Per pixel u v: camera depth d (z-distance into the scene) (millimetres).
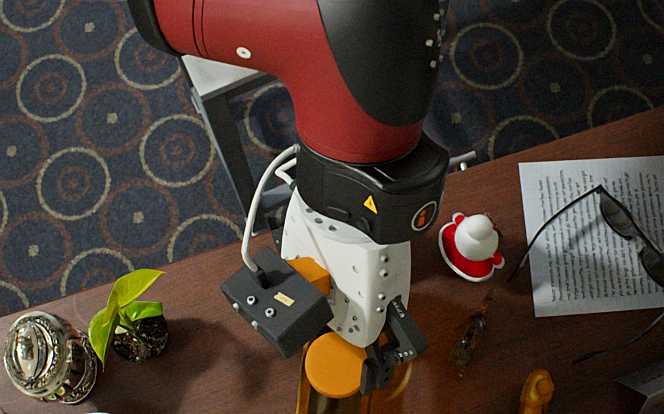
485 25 1900
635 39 1889
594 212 951
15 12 1924
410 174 561
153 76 1874
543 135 1827
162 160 1820
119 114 1850
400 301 655
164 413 895
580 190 958
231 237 1772
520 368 904
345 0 501
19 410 896
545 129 1831
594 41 1888
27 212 1791
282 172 697
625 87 1857
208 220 1783
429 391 899
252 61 545
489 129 1832
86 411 896
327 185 583
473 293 928
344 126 548
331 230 626
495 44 1887
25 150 1830
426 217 584
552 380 900
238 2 521
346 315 656
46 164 1820
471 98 1852
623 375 900
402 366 907
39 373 784
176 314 924
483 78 1865
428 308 924
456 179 963
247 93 1860
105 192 1801
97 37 1902
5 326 921
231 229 1777
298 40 519
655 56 1877
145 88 1866
